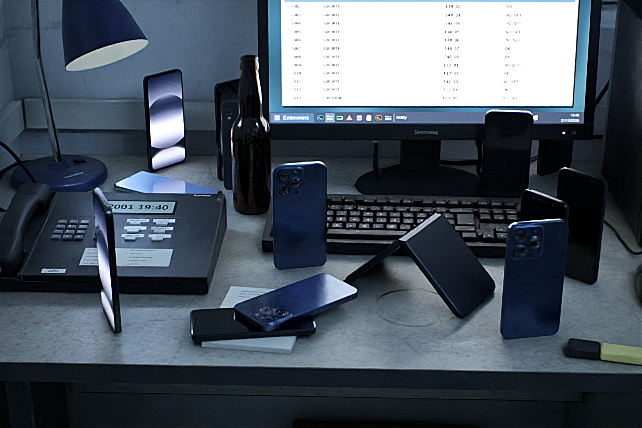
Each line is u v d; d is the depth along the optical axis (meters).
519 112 1.617
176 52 1.859
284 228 1.437
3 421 1.868
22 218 1.446
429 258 1.341
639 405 1.507
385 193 1.689
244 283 1.421
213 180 1.765
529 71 1.638
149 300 1.376
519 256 1.240
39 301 1.373
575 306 1.362
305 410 2.126
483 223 1.544
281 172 1.402
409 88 1.644
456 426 2.075
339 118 1.656
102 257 1.297
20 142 1.932
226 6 1.826
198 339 1.263
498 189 1.667
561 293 1.274
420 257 1.330
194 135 1.916
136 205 1.525
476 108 1.652
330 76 1.640
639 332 1.301
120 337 1.288
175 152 1.823
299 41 1.626
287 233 1.440
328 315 1.340
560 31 1.623
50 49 1.865
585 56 1.633
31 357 1.245
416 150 1.749
